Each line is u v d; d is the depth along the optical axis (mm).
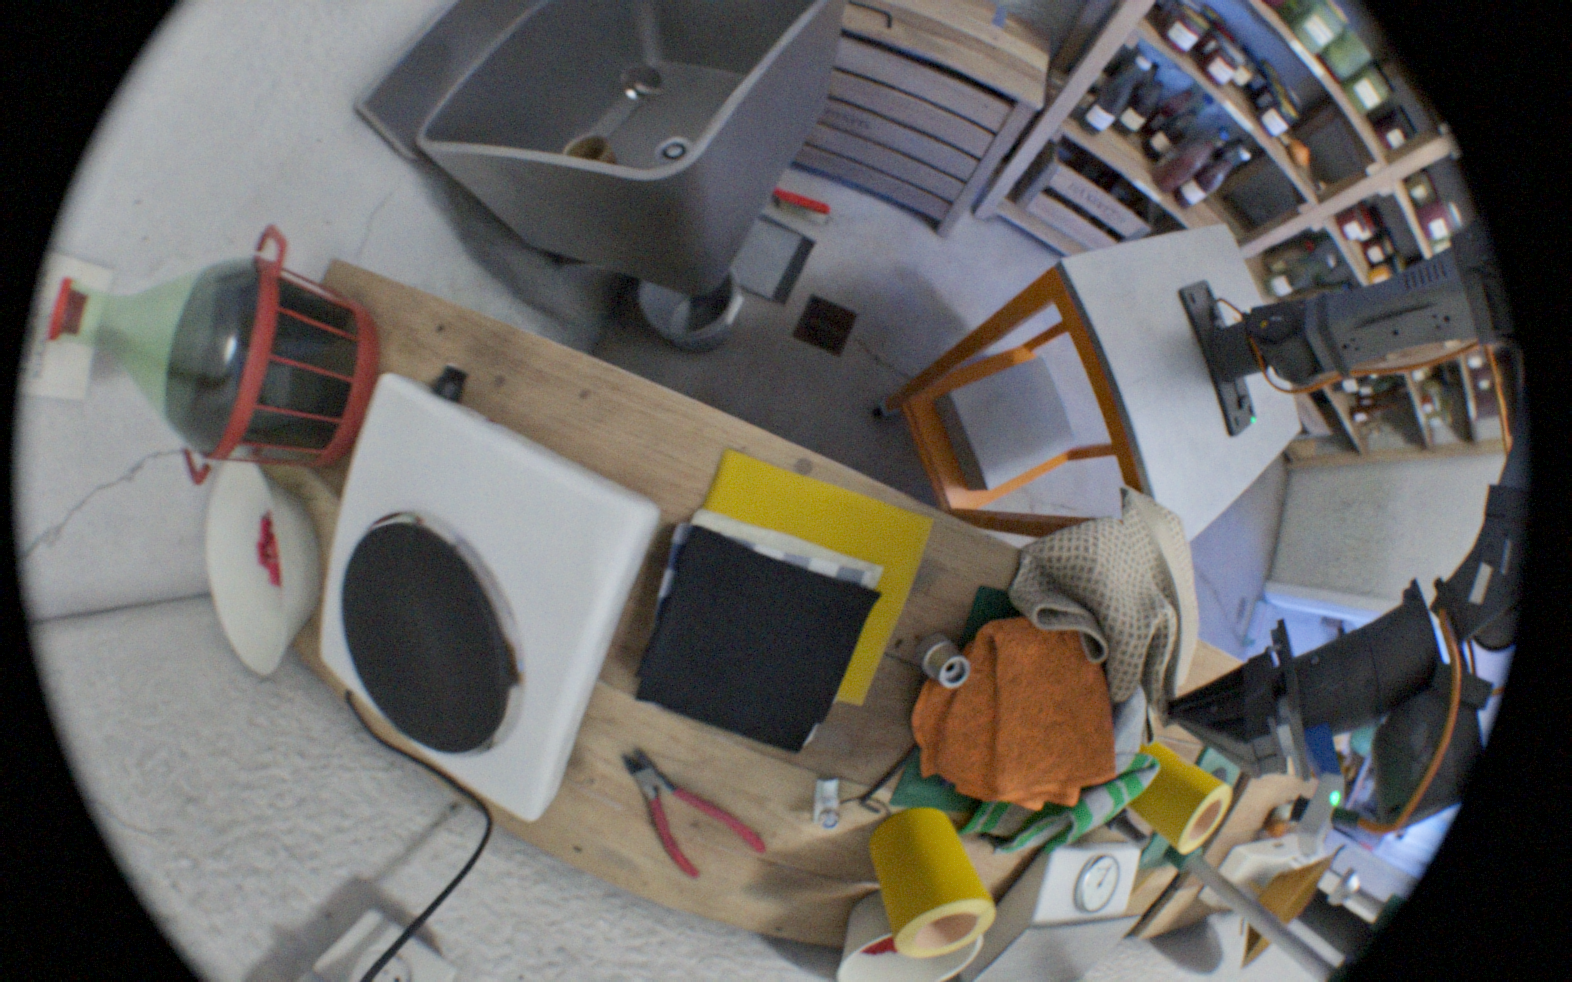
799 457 324
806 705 305
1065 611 276
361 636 238
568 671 253
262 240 180
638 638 319
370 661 237
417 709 236
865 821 313
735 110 342
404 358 326
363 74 227
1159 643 240
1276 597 1104
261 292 173
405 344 327
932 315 1205
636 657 318
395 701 236
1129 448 359
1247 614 1172
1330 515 896
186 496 214
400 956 111
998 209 1129
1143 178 716
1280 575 1112
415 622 241
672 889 309
